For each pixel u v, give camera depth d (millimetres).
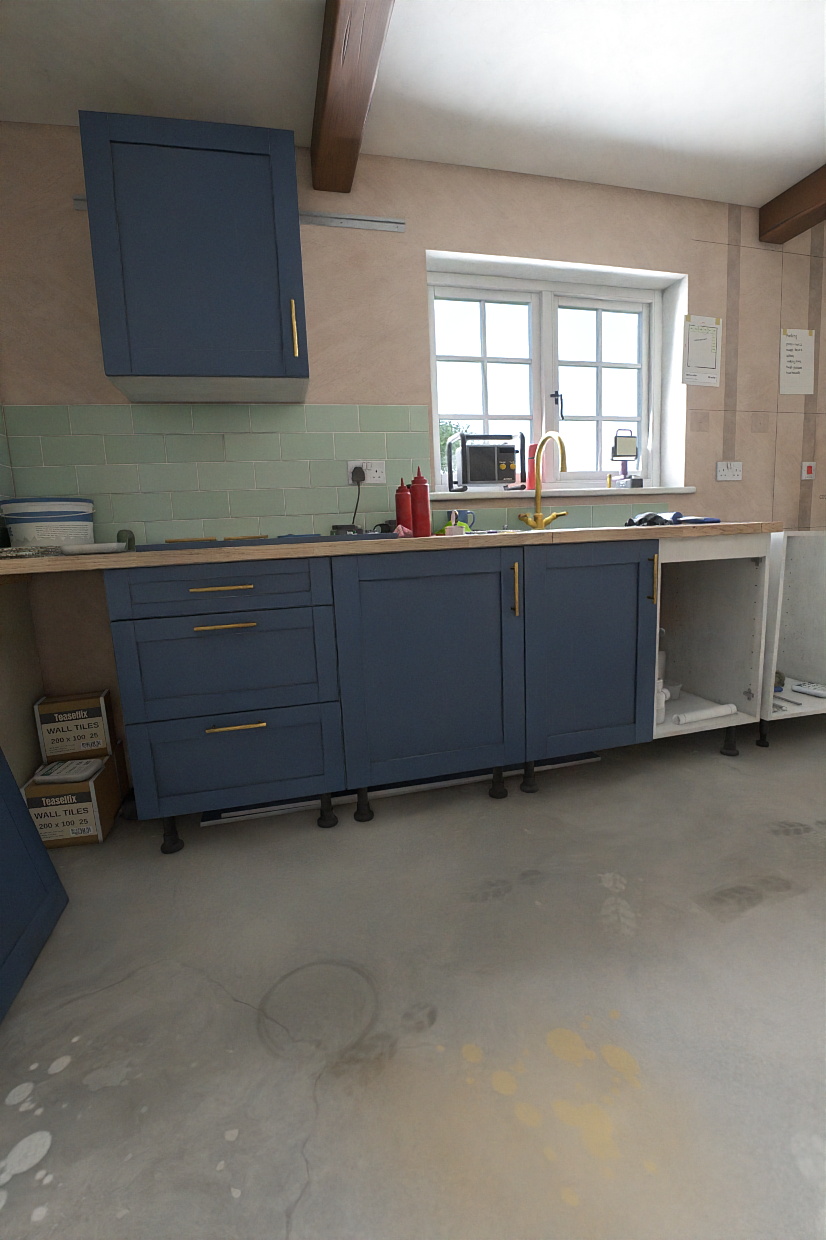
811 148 1947
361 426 2054
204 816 1792
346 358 2013
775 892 1303
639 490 2356
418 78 1597
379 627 1604
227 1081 903
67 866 1556
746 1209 683
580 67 1575
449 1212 704
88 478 1855
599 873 1422
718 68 1583
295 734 1589
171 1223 701
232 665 1516
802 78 1619
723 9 1385
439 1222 694
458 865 1490
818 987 1023
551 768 2064
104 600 1934
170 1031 1004
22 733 1739
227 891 1420
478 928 1245
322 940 1229
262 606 1504
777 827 1583
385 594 1593
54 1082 905
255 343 1634
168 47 1438
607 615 1787
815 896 1278
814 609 2410
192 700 1495
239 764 1562
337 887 1419
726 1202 693
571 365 2443
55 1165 774
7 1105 864
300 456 2016
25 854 1275
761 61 1556
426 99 1682
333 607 1575
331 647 1568
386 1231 686
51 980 1133
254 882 1454
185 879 1478
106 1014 1045
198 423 1914
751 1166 733
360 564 1553
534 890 1369
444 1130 811
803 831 1553
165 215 1524
